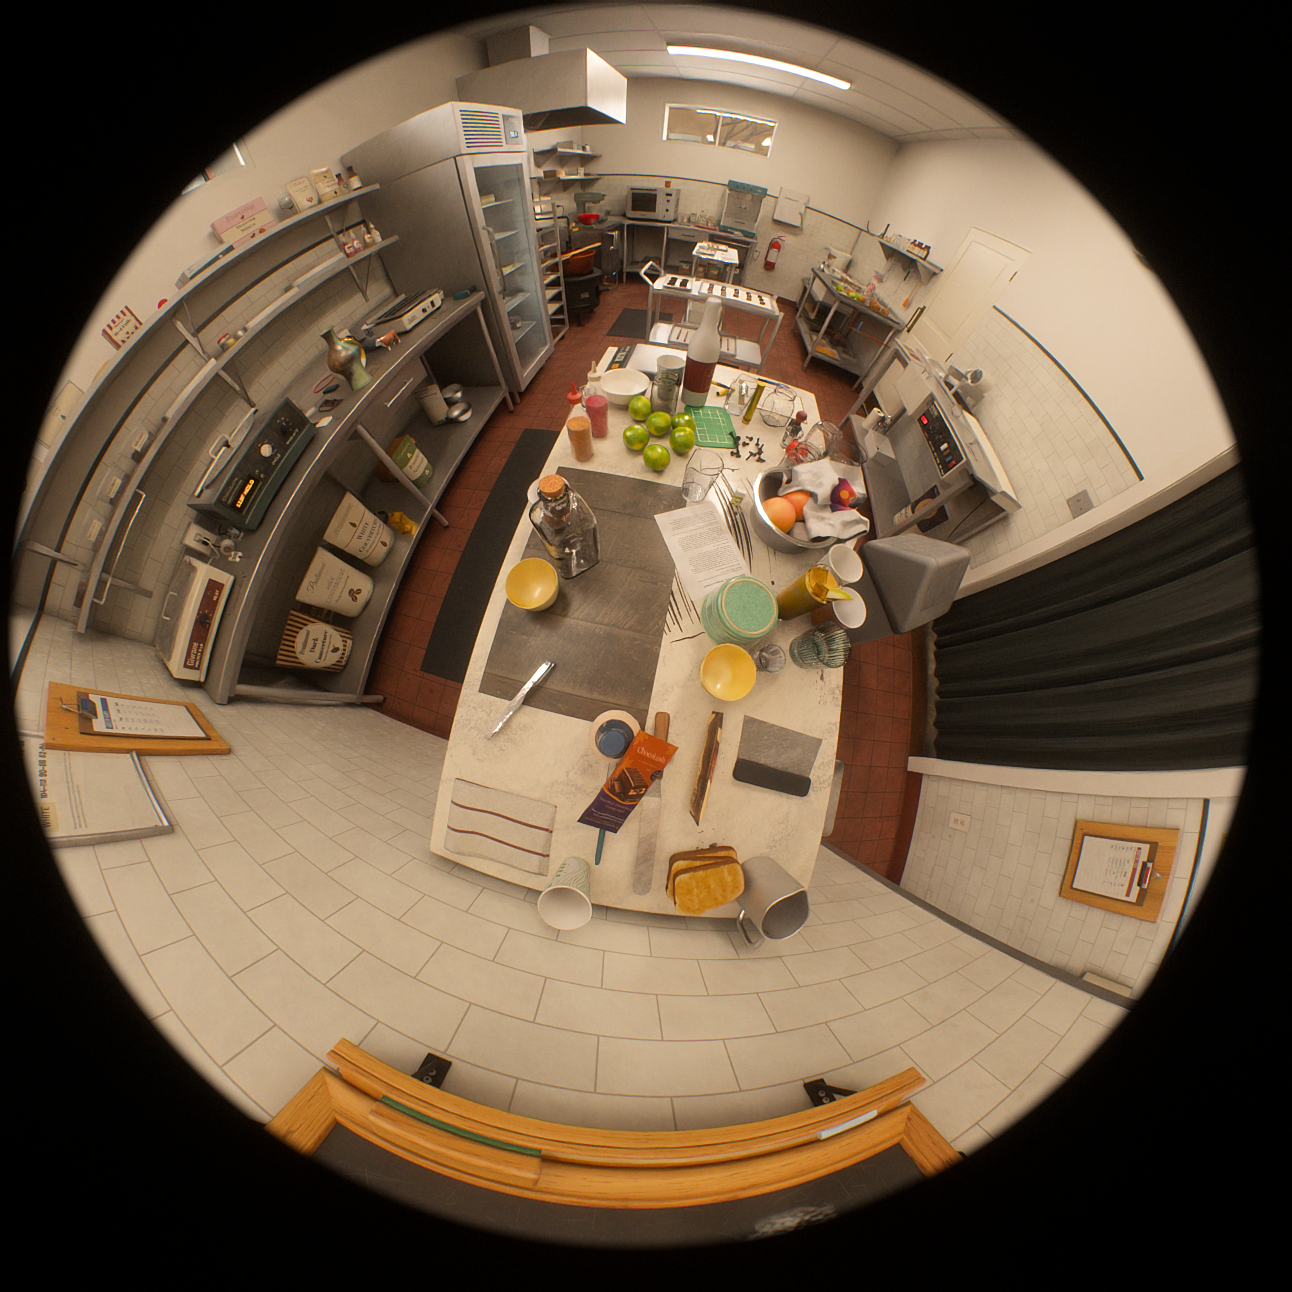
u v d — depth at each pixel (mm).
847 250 1746
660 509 599
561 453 635
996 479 766
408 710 1287
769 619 468
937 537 1378
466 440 1494
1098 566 441
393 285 868
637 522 587
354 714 993
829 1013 167
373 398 767
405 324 819
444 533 1560
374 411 815
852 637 1089
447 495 1634
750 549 585
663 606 541
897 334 1492
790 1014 181
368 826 403
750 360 1396
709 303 444
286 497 596
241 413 506
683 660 518
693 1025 180
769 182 1236
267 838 217
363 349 728
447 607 1435
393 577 1245
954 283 720
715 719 454
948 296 828
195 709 304
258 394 543
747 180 1286
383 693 1299
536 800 439
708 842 434
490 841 411
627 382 687
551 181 1119
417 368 918
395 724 1103
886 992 171
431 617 1423
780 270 2382
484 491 1647
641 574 557
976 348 800
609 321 2323
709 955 313
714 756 421
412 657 1360
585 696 492
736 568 570
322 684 1079
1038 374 469
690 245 2347
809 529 530
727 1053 135
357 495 1309
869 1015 143
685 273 2515
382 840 386
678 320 2391
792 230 1775
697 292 1093
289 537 981
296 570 1067
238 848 159
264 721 523
